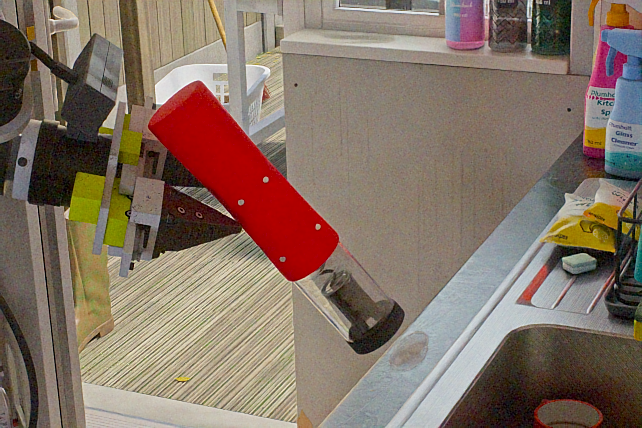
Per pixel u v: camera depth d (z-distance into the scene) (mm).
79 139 978
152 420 3336
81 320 3713
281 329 3799
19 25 2292
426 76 2523
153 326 3844
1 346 3166
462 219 2590
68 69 950
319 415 2879
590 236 1846
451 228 2606
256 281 4121
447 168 2568
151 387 3502
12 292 2912
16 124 938
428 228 2626
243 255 4315
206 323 3856
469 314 1684
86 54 986
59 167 968
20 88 925
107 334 3804
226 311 3927
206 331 3802
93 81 924
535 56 2437
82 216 940
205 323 3853
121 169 992
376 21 2641
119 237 951
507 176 2524
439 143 2558
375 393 1500
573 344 1640
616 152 2129
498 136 2505
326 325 2796
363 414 1457
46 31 2331
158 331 3812
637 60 2079
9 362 2970
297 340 2838
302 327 2822
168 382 3529
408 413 1449
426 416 1444
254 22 6728
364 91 2585
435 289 2664
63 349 2509
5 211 2809
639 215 1775
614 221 1857
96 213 939
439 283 2656
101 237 948
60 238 2442
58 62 949
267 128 4855
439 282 2656
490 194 2550
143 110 1043
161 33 5934
